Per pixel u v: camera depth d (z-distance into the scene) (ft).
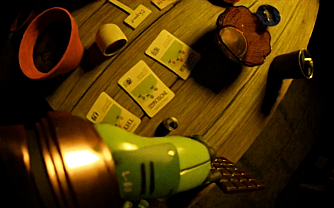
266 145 4.404
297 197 4.969
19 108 3.093
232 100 1.341
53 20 0.728
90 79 1.112
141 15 1.124
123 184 0.252
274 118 4.385
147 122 1.207
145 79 1.168
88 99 1.120
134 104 1.181
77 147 0.167
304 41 1.454
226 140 1.323
